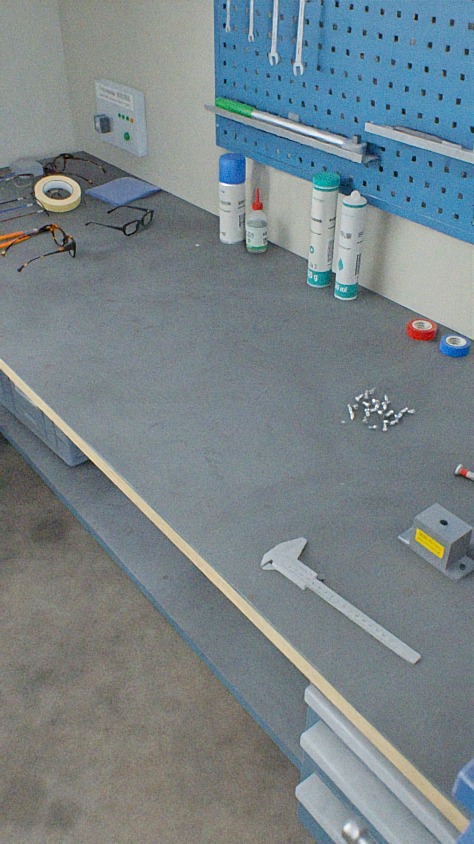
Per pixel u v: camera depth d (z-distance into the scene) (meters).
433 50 1.259
